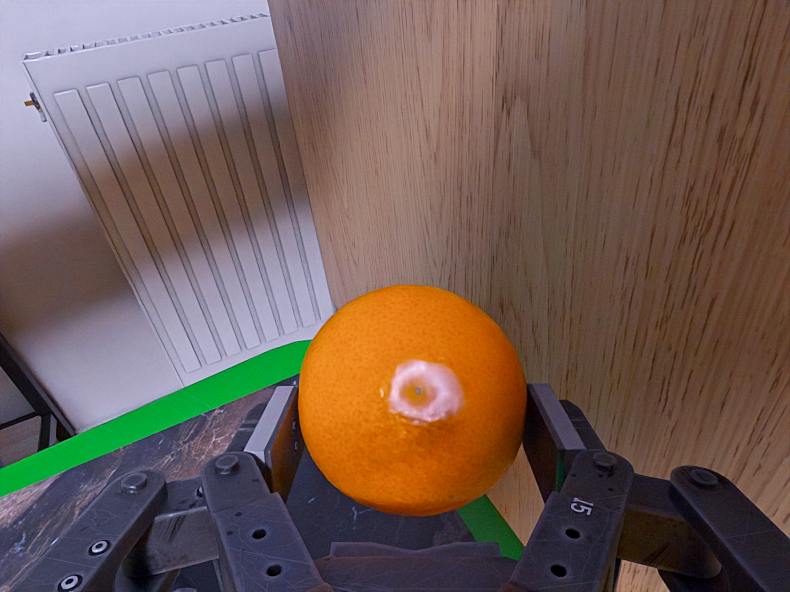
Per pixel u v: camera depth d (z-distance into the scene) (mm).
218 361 824
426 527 273
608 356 210
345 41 339
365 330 138
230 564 82
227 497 105
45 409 794
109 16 616
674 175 154
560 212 206
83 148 586
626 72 156
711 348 163
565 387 246
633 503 107
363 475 133
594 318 209
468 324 140
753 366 152
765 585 81
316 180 528
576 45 170
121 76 572
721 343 159
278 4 439
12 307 730
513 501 353
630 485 106
